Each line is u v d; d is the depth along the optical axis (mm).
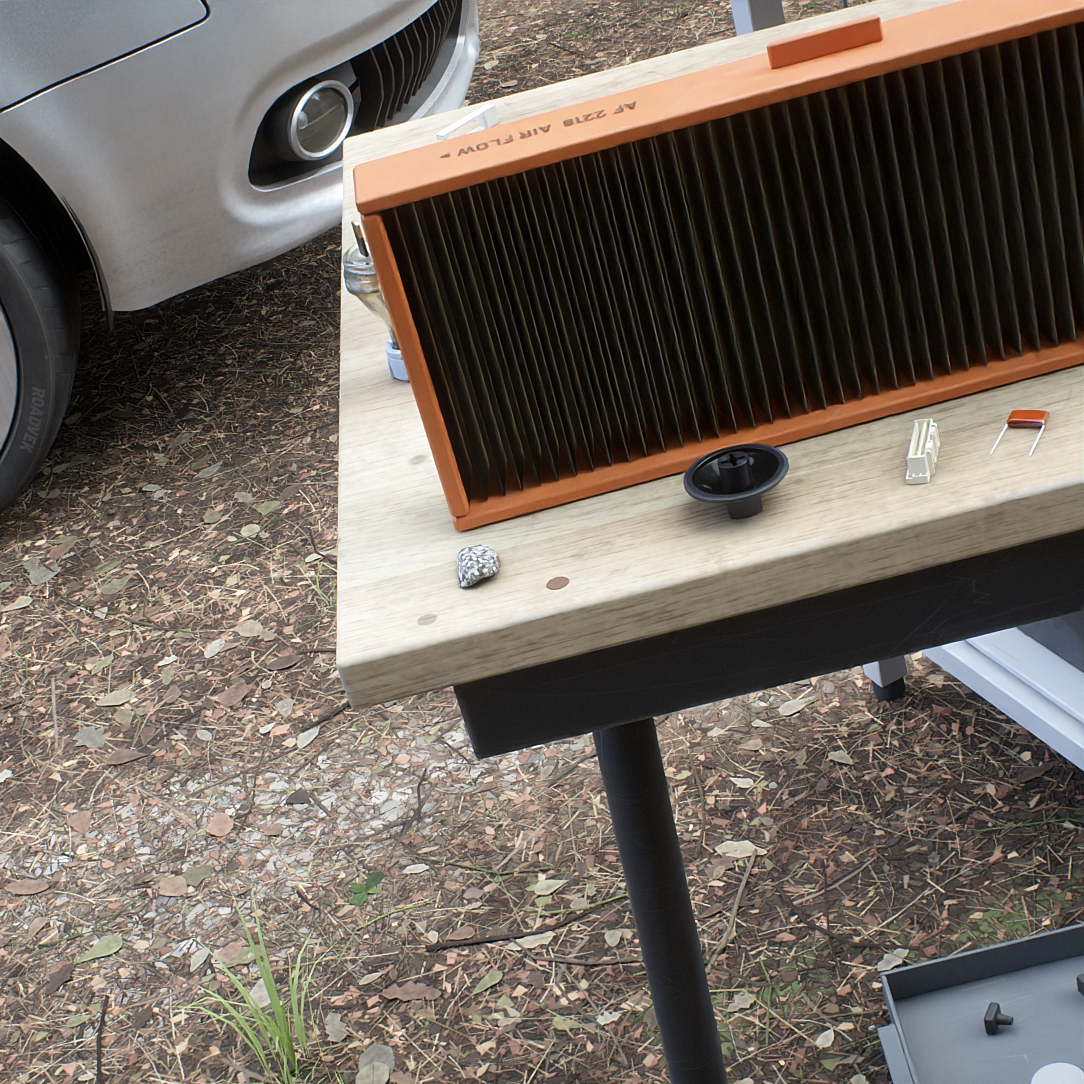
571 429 896
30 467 2751
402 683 822
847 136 825
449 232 819
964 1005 1708
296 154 2685
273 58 2596
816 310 869
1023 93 817
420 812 2106
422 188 799
